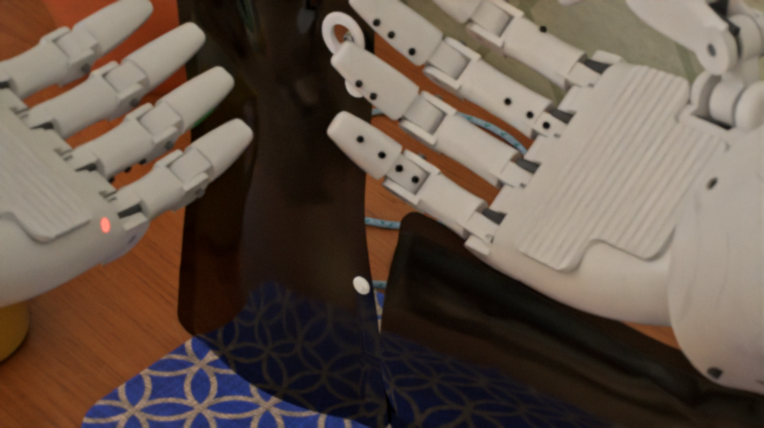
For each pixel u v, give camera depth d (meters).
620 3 0.989
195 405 0.825
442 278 0.736
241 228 0.788
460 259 0.730
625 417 0.713
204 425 0.815
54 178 0.531
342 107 0.722
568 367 0.718
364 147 0.584
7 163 0.523
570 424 0.731
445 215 0.584
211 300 0.833
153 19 0.981
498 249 0.565
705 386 0.690
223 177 0.783
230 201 0.786
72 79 0.607
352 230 0.755
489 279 0.726
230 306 0.821
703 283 0.465
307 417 0.820
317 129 0.732
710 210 0.466
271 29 0.713
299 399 0.822
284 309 0.796
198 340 0.862
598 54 0.585
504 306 0.725
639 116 0.542
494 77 0.591
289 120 0.736
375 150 0.585
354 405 0.809
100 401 0.826
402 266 0.745
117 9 0.619
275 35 0.714
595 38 1.015
